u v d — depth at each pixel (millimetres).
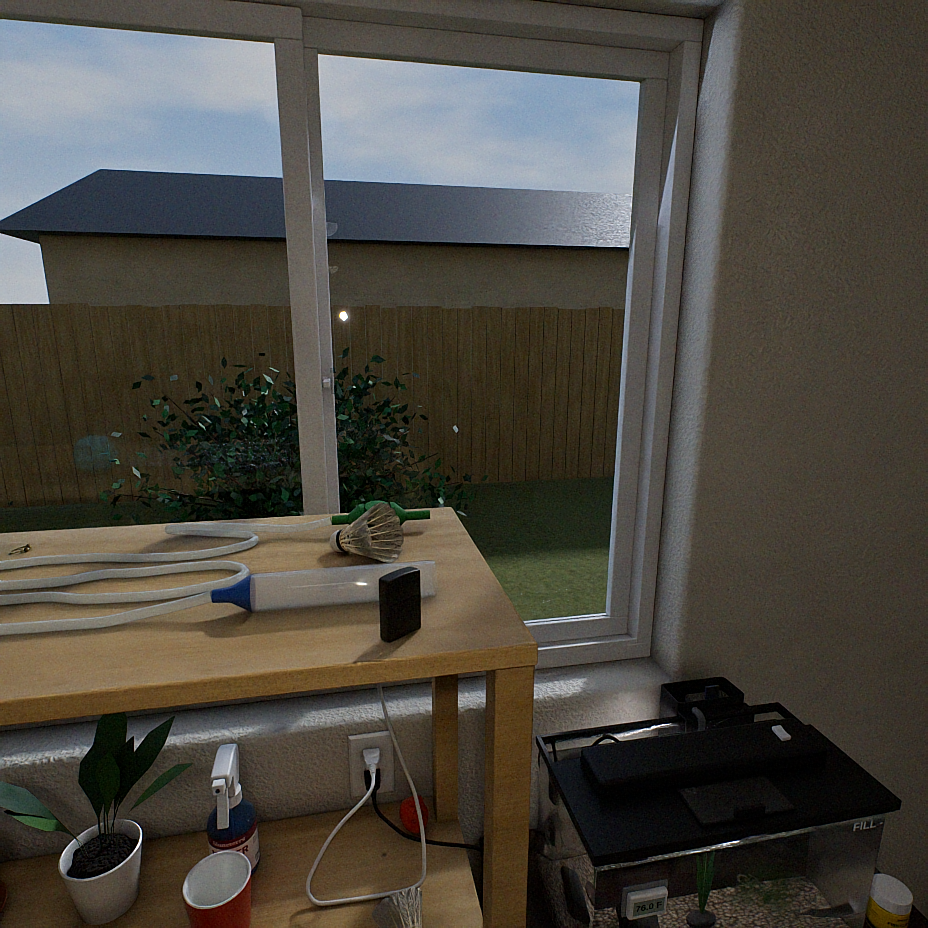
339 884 826
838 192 883
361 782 949
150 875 840
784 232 880
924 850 1270
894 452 1012
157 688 438
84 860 771
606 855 682
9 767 843
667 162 934
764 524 994
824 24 821
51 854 878
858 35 834
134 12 747
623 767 780
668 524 1035
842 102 852
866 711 1141
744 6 799
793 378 940
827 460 989
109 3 740
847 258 910
